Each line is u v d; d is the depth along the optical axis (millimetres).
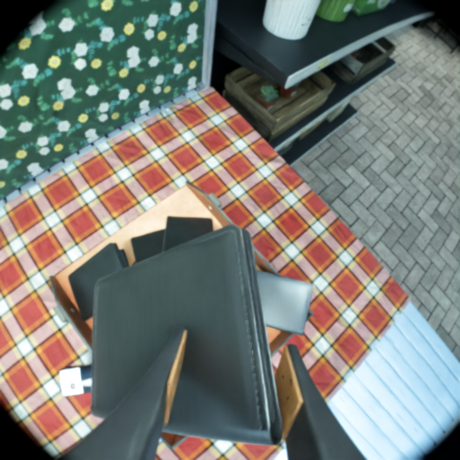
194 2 537
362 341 629
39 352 511
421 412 591
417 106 2285
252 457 512
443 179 2037
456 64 2778
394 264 1708
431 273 1734
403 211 1857
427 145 2132
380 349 630
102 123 658
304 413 69
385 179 1923
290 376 84
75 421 480
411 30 2818
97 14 420
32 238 583
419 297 1661
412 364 630
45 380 495
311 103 1072
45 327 530
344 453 55
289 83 671
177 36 591
